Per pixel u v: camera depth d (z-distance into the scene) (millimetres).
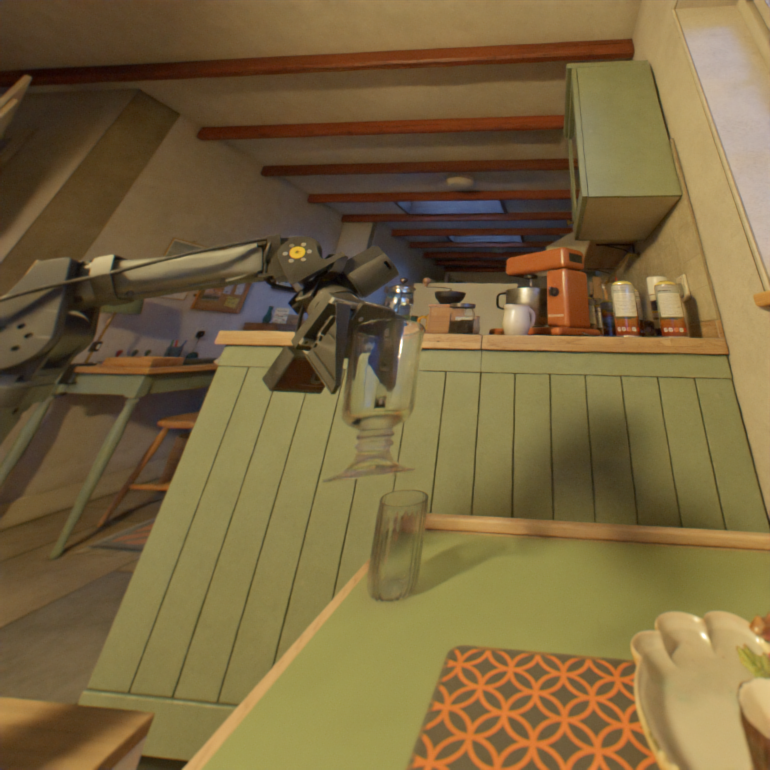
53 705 375
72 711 369
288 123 2622
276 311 3204
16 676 944
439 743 290
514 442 871
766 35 1083
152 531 837
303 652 376
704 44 1146
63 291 400
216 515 843
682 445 841
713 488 797
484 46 1908
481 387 937
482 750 286
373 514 821
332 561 785
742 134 953
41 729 352
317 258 514
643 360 936
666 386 905
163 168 2414
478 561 540
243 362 1013
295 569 784
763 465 786
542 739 295
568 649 386
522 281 7284
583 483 820
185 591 779
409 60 1901
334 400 949
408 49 1944
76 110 2220
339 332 402
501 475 839
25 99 2320
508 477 836
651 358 937
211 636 740
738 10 1218
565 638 401
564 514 795
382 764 278
